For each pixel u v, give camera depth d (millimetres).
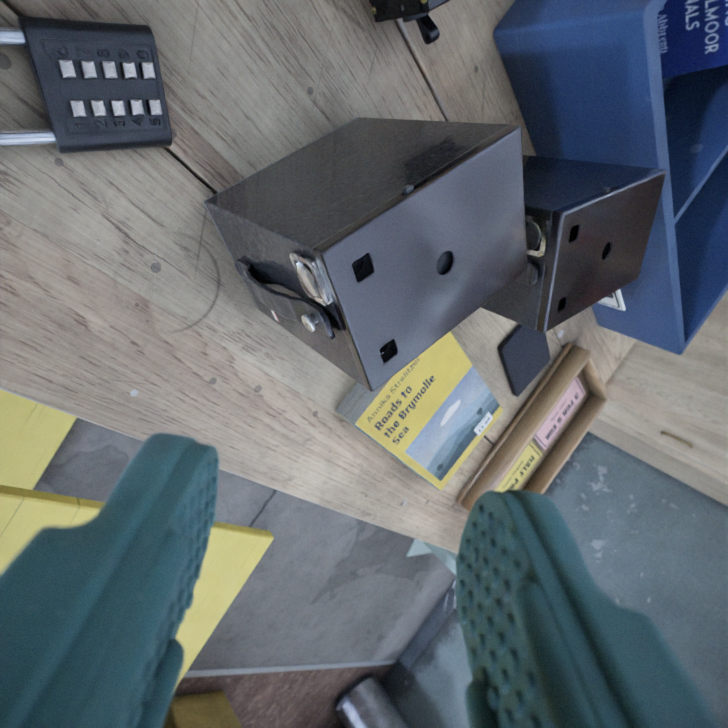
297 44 263
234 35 243
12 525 297
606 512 2423
